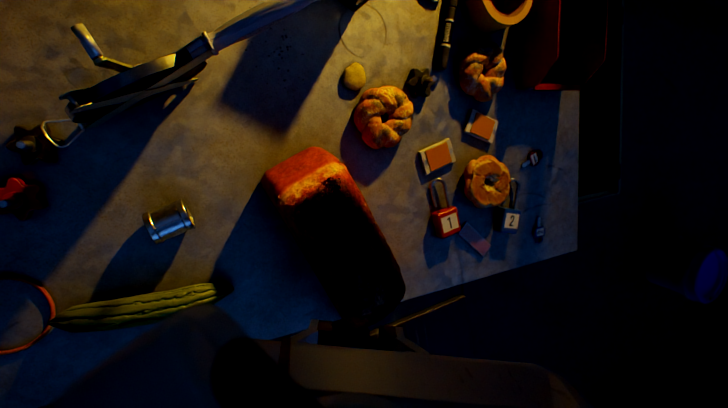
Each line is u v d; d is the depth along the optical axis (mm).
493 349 1814
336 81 521
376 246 443
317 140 521
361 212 439
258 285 515
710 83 2225
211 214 480
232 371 68
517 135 660
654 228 2195
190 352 64
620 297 2153
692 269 1963
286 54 490
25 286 414
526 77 622
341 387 155
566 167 717
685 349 2504
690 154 2239
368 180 559
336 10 508
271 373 78
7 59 384
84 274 434
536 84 605
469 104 612
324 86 515
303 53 498
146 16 425
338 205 423
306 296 545
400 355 183
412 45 559
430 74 577
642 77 1981
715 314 2599
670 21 2010
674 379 2499
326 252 429
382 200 573
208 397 61
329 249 426
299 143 512
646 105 2023
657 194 2163
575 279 1981
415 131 579
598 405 2205
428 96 580
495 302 1780
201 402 60
